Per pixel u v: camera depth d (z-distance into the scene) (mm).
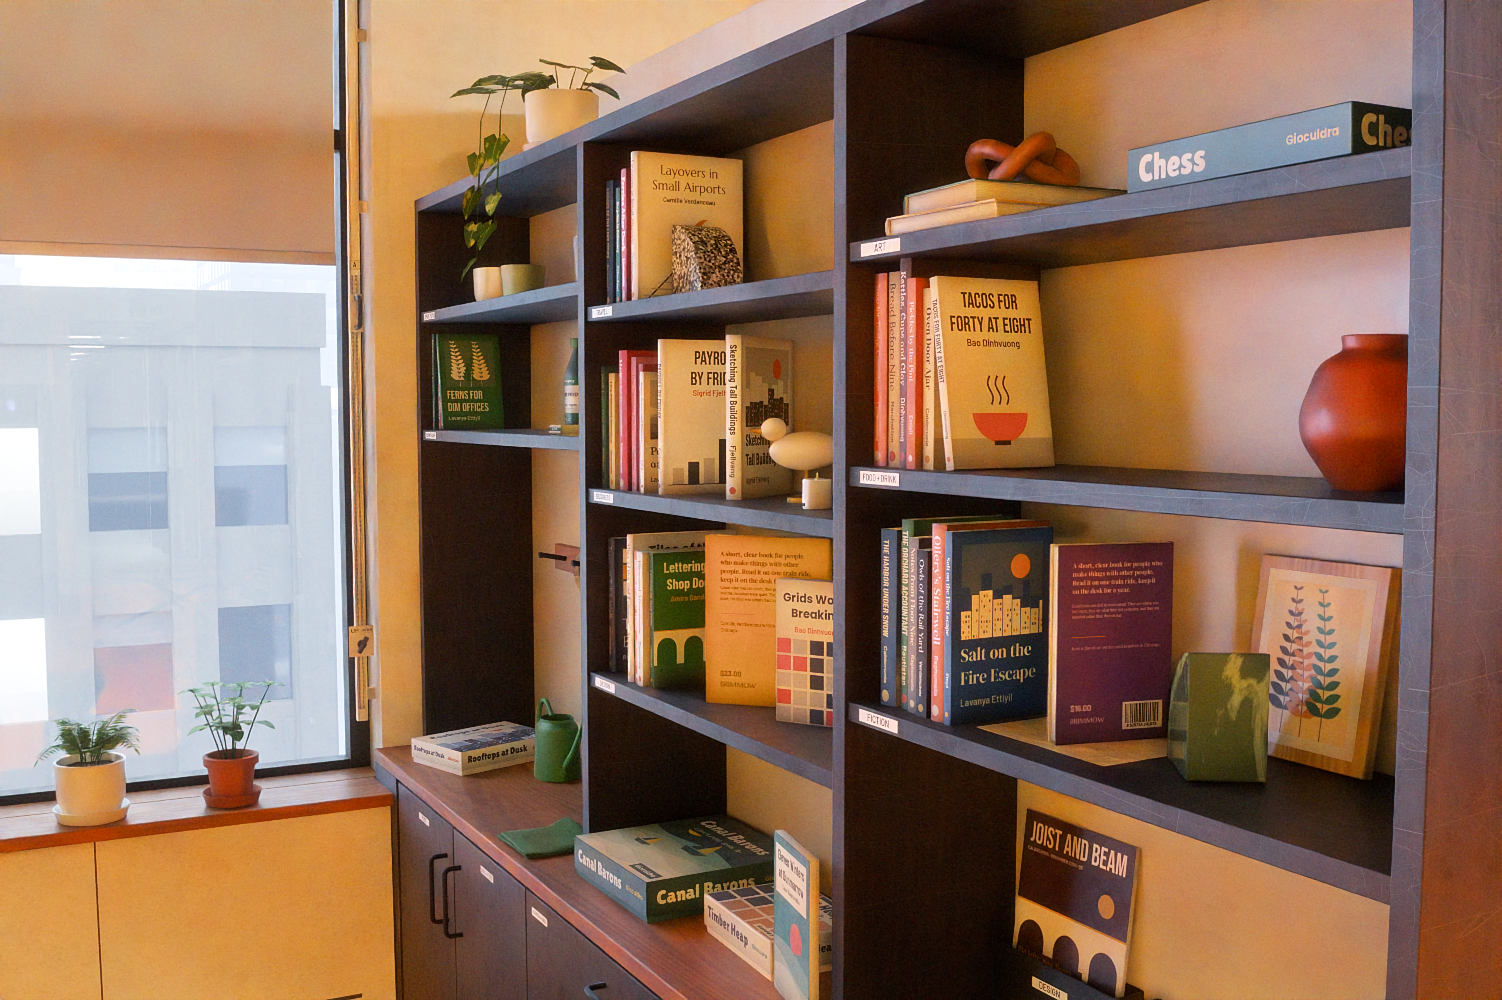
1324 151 1272
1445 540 1122
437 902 3132
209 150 3358
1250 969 1661
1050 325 1934
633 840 2567
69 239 3228
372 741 3657
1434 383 1113
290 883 3335
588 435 2622
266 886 3309
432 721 3593
